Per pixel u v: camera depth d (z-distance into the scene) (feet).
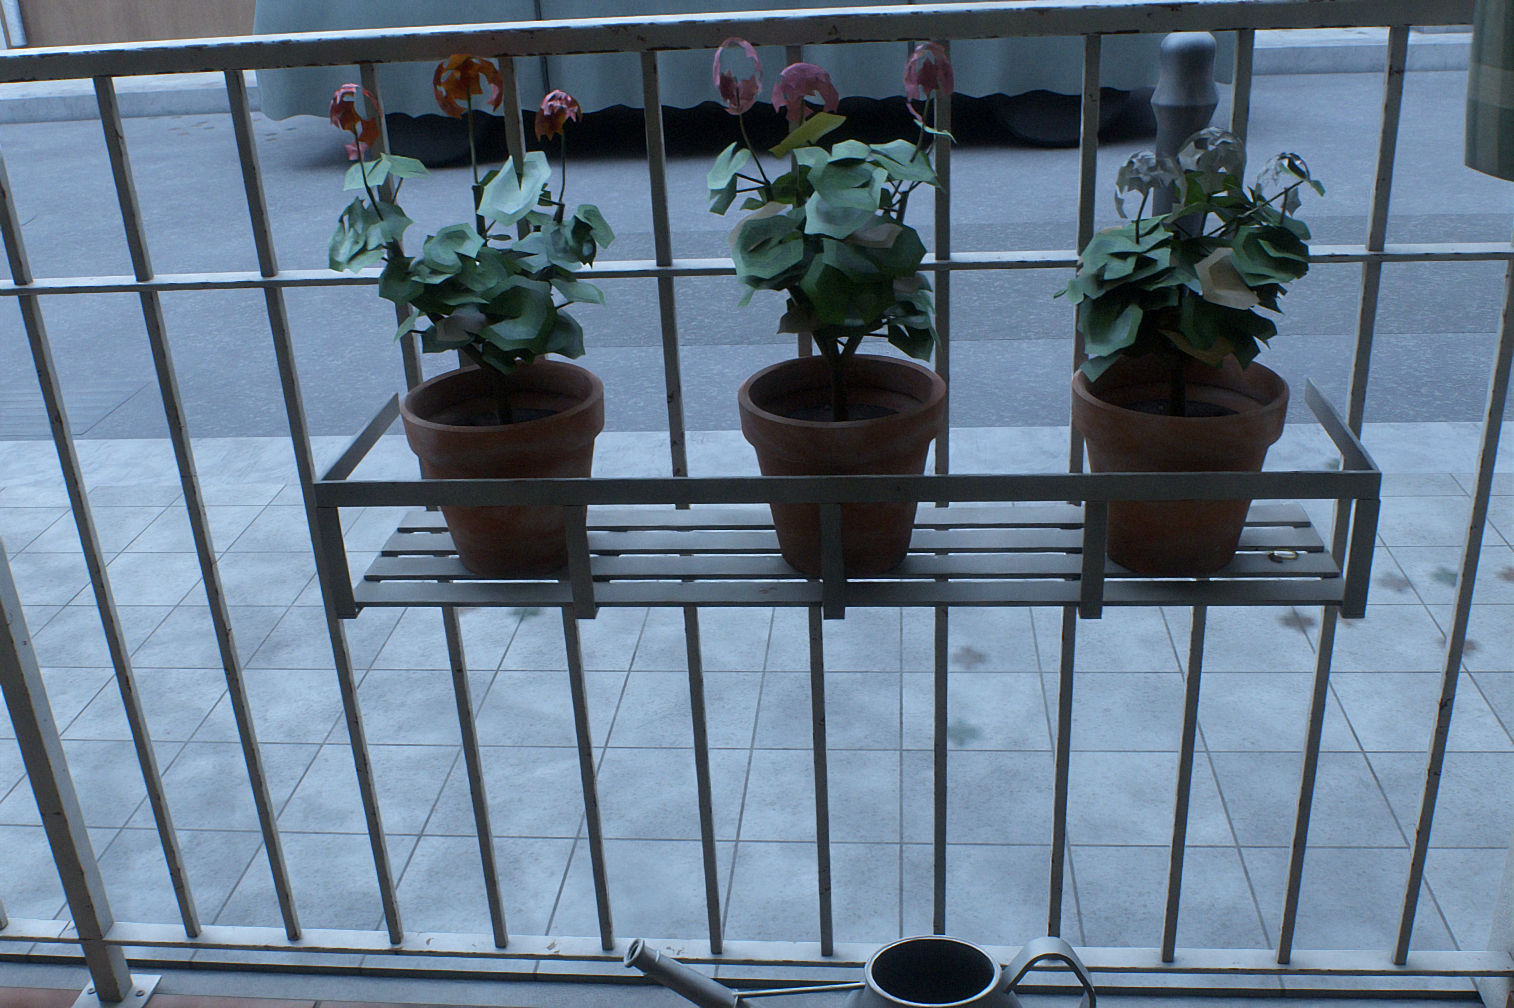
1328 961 4.748
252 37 3.838
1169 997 5.116
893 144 3.295
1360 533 3.369
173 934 5.152
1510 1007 4.635
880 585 3.673
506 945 5.028
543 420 3.567
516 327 3.459
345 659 4.589
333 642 4.565
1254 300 3.275
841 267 3.292
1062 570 3.696
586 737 4.627
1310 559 3.680
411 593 3.760
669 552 3.921
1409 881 4.575
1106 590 3.590
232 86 3.865
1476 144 2.055
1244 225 3.527
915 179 3.200
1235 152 3.449
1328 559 3.675
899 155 3.269
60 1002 5.299
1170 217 3.237
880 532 3.652
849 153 3.266
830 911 4.826
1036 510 4.018
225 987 5.394
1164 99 8.347
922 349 3.448
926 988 4.726
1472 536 4.074
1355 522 3.360
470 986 5.345
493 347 3.524
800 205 3.638
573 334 3.675
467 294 3.493
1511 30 1.934
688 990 4.436
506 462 3.574
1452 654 4.231
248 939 5.113
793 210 3.575
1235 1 3.510
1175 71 8.279
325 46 3.745
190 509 4.412
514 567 3.777
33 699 4.753
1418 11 3.475
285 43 3.752
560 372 3.941
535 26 3.692
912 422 3.499
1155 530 3.567
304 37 3.765
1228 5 3.511
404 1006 5.211
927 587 3.651
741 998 4.497
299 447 4.293
